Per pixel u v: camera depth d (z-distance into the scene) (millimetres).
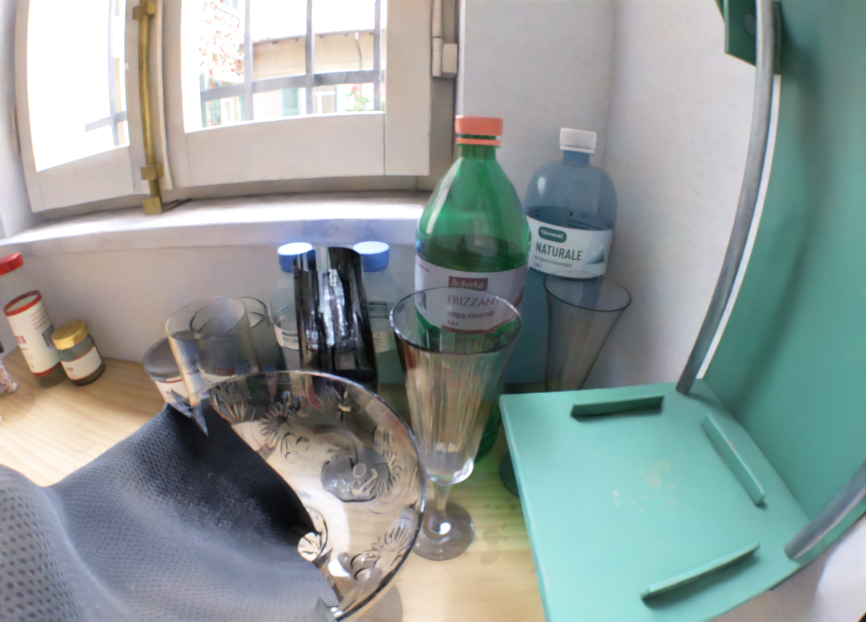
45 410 321
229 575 90
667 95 217
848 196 82
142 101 324
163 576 73
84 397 365
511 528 273
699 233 201
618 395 183
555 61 295
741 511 101
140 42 289
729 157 164
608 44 283
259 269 393
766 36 90
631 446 148
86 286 402
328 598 84
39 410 317
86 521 73
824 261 99
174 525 104
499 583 224
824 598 53
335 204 381
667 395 179
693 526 102
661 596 79
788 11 85
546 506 124
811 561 71
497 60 298
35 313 334
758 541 79
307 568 116
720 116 165
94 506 79
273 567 111
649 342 263
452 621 196
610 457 144
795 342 117
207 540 108
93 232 331
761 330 142
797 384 112
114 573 62
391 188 452
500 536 266
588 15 271
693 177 203
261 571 103
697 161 196
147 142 348
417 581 228
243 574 95
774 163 126
